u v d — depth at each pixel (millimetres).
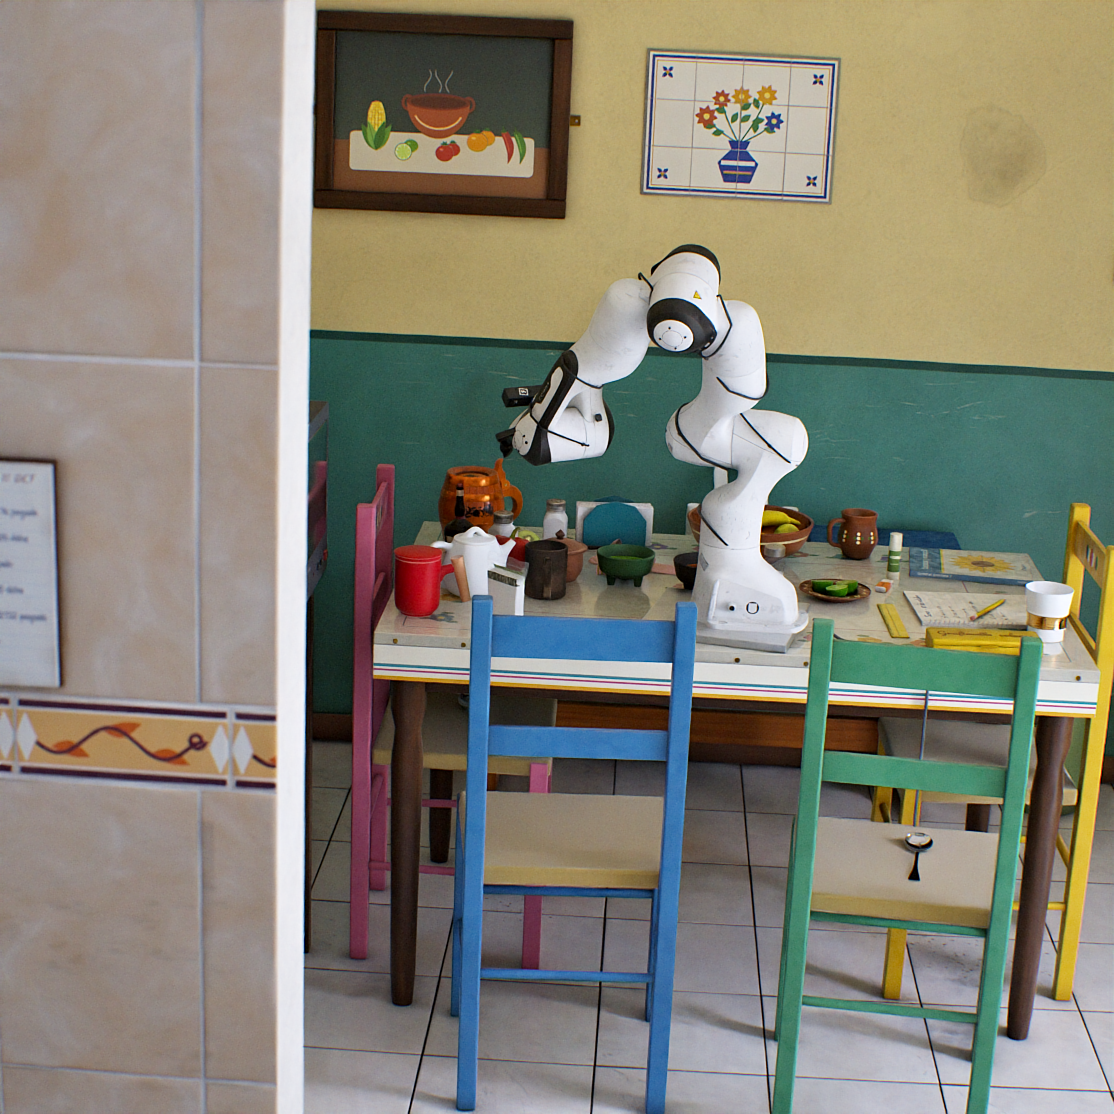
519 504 4416
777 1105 3552
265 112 1731
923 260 4958
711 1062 3818
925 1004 4070
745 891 4556
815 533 5024
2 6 1718
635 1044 3873
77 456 1816
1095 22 4792
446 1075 3733
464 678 3755
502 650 3404
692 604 3395
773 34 4838
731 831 4878
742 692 3737
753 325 3570
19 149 1748
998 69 4832
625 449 5114
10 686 1876
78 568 1843
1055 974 4099
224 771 1887
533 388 4041
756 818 4960
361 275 5034
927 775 3370
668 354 5048
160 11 1712
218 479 1815
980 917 3444
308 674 4017
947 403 5045
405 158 4943
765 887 4580
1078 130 4860
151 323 1782
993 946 3412
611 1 4836
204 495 1820
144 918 1929
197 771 1888
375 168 4952
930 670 3325
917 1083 3768
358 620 3973
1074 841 4010
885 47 4833
